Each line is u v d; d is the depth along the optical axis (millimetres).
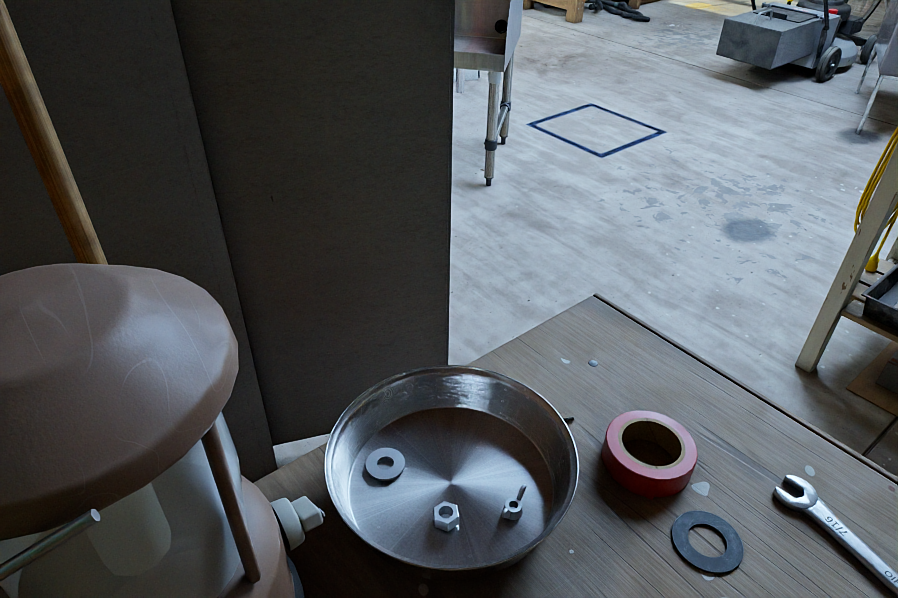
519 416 434
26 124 592
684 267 2221
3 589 210
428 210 1245
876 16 5060
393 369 1467
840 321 1995
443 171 1205
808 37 3618
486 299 2059
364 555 374
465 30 2489
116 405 187
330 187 1156
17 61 563
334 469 381
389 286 1325
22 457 173
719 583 364
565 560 374
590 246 2319
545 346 523
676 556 377
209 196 1061
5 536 173
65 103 865
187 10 928
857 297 1717
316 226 1194
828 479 422
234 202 1120
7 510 170
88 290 210
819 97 3583
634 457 434
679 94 3588
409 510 385
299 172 1122
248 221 1148
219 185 1094
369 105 1089
